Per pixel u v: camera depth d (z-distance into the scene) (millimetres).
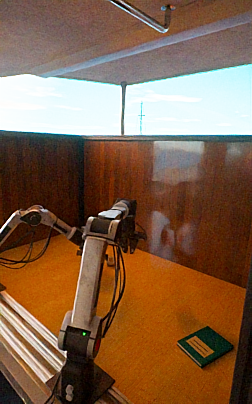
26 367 711
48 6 1020
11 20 1149
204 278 1225
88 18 1107
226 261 1187
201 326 896
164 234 1398
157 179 1378
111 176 1605
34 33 1278
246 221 1103
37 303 994
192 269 1311
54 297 1036
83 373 582
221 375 706
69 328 629
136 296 1061
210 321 923
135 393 647
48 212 1017
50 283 1138
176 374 704
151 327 883
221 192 1157
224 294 1096
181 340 811
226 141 1084
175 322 912
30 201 1532
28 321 882
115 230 678
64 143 1648
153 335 846
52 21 1145
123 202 874
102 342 809
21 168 1455
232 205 1133
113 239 665
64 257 1400
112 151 1569
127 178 1519
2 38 1354
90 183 1747
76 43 1389
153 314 951
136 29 1198
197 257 1284
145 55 1540
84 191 1802
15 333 835
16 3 1006
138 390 655
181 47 1397
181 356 765
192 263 1307
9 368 709
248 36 1233
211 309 992
